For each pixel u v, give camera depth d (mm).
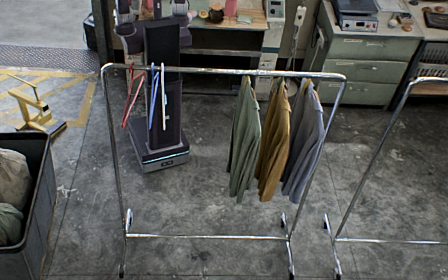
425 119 4392
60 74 4434
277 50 3922
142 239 3227
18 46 4688
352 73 4059
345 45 3841
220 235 3299
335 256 3141
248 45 3939
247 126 2351
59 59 4595
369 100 4299
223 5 3786
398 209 3602
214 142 3954
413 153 4054
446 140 4207
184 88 4188
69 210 3352
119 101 4230
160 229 3295
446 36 3802
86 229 3251
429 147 4124
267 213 3468
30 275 2650
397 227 3480
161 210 3411
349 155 3974
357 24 3733
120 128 3983
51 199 3084
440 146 4144
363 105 4419
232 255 3194
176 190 3553
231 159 2719
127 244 3191
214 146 3920
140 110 4167
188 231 3301
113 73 4513
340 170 3841
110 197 3459
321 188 3686
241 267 3135
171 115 3284
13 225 2580
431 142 4172
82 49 4745
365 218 3514
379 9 4043
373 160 2564
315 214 3500
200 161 3785
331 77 2121
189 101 4310
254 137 2171
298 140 2418
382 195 3688
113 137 2373
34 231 2631
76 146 3796
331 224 3447
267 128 2517
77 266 3051
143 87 4177
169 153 3553
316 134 2153
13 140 2953
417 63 4187
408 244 3382
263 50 3917
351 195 3661
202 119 4149
